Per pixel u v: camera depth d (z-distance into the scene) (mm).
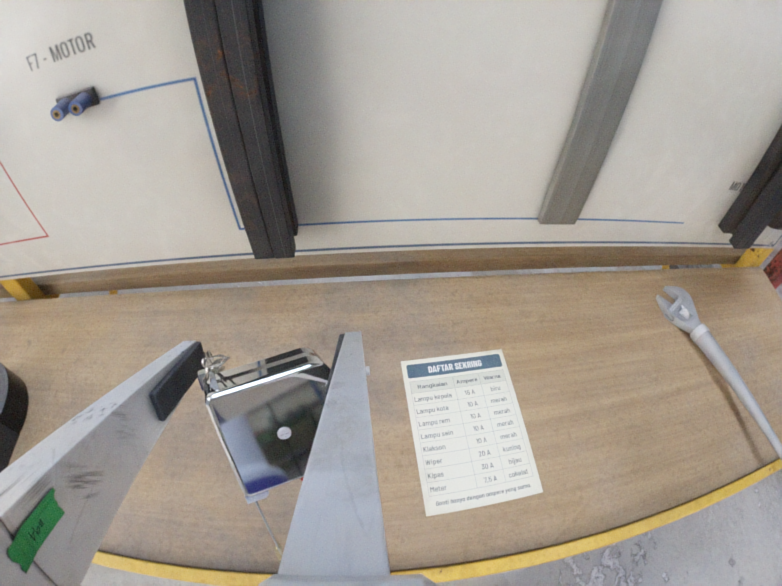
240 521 276
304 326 397
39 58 174
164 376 97
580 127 265
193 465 302
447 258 461
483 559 265
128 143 248
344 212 332
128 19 175
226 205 311
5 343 359
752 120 253
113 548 245
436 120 267
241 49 177
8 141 215
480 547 270
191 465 302
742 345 388
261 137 224
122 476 72
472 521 284
